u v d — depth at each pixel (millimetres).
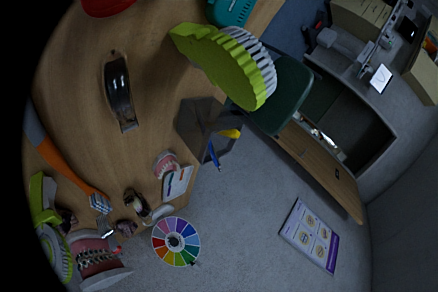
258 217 787
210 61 92
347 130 2953
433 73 486
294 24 1109
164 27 91
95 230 135
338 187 1273
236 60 65
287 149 1298
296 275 564
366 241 1108
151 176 264
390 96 1281
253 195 900
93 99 72
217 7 97
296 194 1141
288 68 535
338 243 897
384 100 1362
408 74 852
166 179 321
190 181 459
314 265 658
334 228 1038
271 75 83
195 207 630
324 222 1022
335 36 1247
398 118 1286
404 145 1302
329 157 1836
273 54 1364
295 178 1317
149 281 241
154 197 327
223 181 857
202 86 220
